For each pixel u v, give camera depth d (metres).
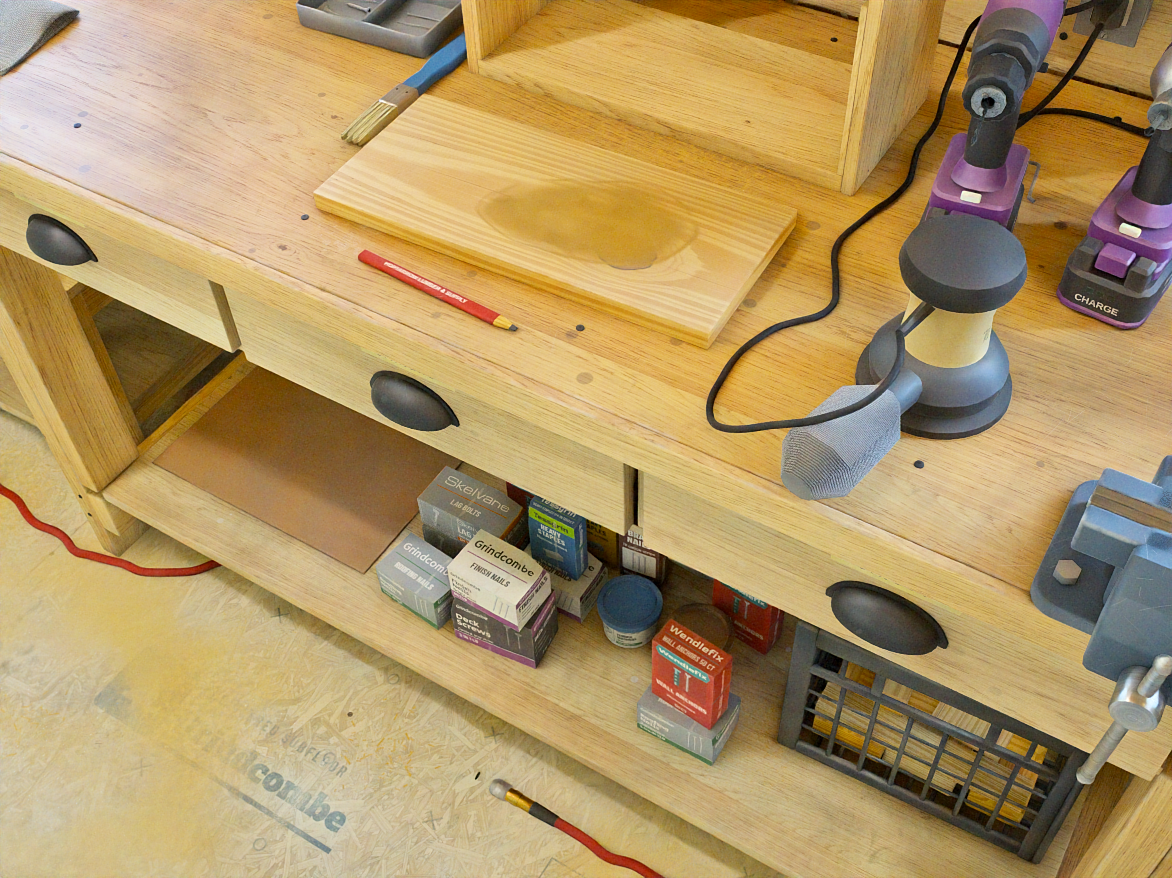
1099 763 0.823
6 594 2.010
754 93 1.264
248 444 1.947
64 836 1.736
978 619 0.914
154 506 1.877
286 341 1.239
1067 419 0.987
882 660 1.344
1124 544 0.757
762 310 1.080
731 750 1.585
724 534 1.057
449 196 1.168
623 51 1.322
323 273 1.130
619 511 1.120
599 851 1.684
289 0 1.450
